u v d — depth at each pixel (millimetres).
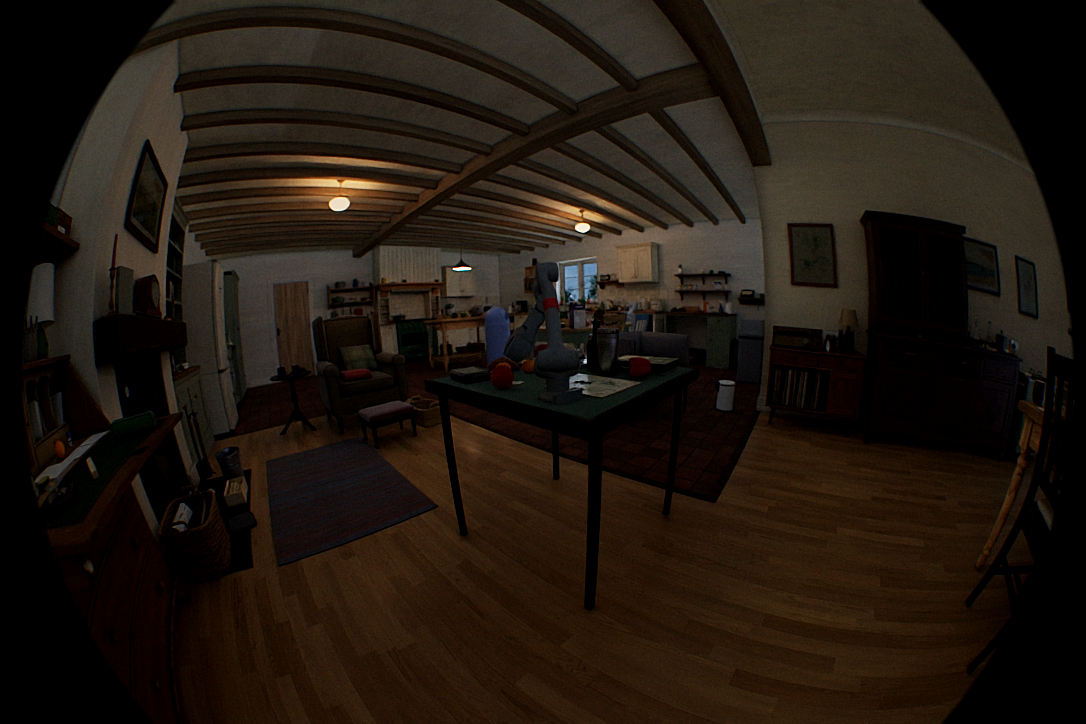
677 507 1484
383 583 997
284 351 5207
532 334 1266
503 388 1067
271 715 285
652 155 2816
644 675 632
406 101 1673
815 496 1315
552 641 795
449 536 1337
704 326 5580
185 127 676
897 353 1474
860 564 755
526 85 1591
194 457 1401
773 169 2201
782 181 2179
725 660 614
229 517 1132
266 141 1493
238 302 4311
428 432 2663
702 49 989
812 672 436
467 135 2362
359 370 2708
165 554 542
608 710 531
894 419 1529
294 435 2475
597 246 6832
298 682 455
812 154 1874
